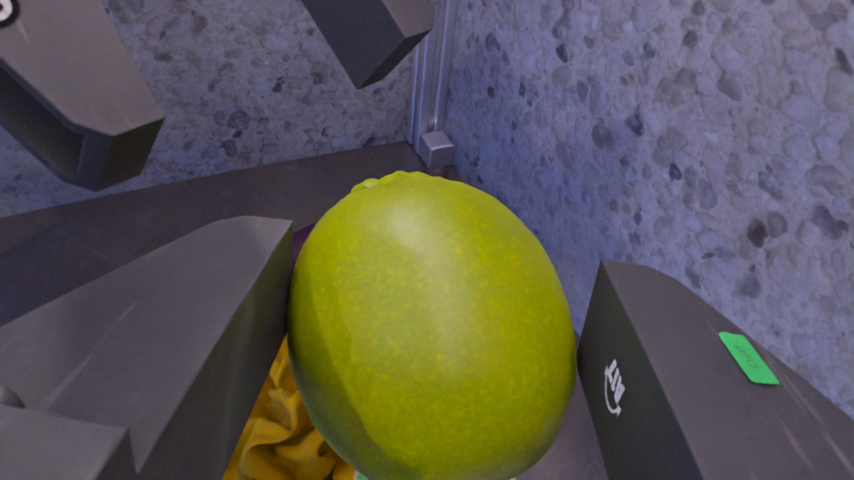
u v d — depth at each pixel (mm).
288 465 381
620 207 417
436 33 582
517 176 539
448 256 112
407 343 106
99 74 100
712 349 98
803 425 81
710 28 311
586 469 412
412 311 107
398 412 106
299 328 118
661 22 342
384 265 112
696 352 96
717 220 338
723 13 300
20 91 112
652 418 88
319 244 122
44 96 94
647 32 355
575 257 482
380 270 111
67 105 96
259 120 600
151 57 514
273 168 633
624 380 103
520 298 113
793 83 272
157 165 585
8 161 515
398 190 127
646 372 93
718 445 75
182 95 549
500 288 112
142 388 73
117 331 83
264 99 587
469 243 115
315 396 114
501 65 522
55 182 549
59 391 70
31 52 95
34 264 506
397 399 106
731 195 324
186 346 82
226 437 93
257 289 103
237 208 582
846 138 252
